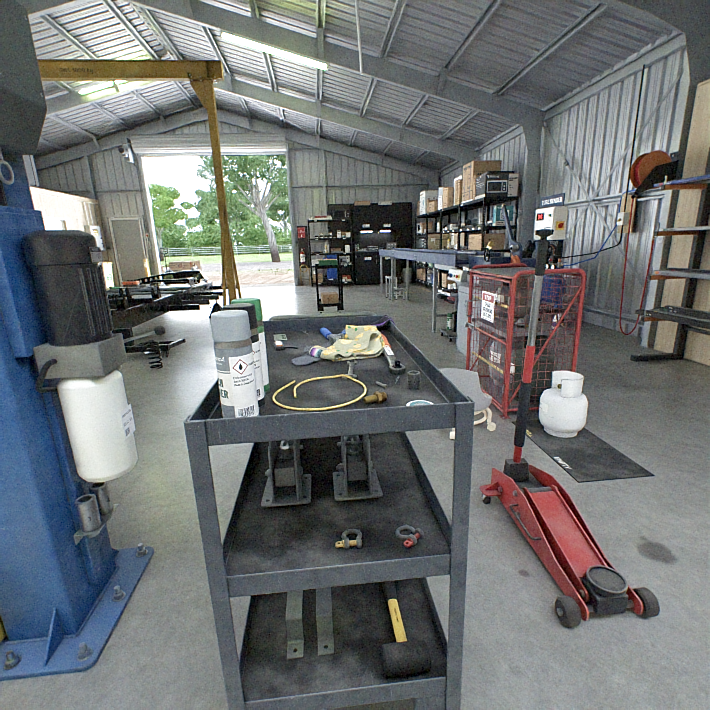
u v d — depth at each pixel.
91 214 10.920
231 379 0.717
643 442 2.393
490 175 6.750
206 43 7.141
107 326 1.173
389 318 1.543
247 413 0.741
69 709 1.093
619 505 1.843
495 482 1.849
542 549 1.492
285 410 0.834
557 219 3.387
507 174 6.772
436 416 0.732
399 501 1.059
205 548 0.751
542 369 2.769
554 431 2.490
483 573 1.493
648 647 1.206
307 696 0.874
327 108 8.648
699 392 3.112
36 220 1.154
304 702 0.878
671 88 4.141
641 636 1.240
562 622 1.279
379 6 4.943
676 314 3.659
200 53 7.644
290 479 1.054
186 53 7.806
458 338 4.486
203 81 5.293
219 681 1.151
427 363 1.012
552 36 4.716
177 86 9.279
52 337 1.111
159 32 7.005
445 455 2.321
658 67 4.366
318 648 1.020
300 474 1.078
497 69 5.711
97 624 1.321
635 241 4.815
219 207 5.659
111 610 1.370
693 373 3.535
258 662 0.992
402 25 5.207
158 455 2.427
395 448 1.332
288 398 0.899
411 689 0.899
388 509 1.029
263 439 0.710
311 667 0.976
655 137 4.482
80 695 1.126
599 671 1.144
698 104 3.658
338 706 0.890
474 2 4.460
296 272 12.198
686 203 3.830
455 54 5.554
